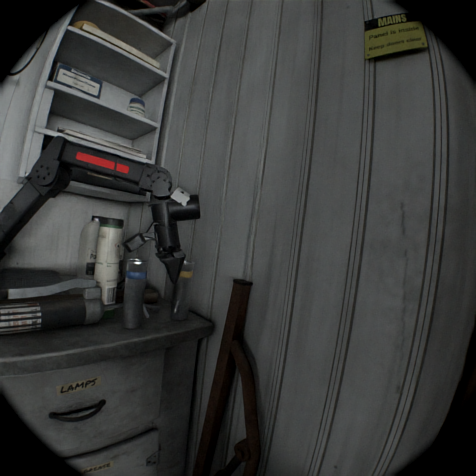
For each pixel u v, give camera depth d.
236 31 0.701
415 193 0.372
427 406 0.326
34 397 0.366
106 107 0.752
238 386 0.582
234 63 0.692
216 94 0.735
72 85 0.676
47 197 0.537
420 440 0.318
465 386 0.299
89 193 0.876
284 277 0.524
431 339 0.339
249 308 0.580
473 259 0.308
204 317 0.685
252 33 0.652
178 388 0.631
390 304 0.384
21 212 0.500
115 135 0.999
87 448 0.454
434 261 0.344
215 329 0.652
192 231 0.748
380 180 0.410
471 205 0.315
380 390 0.378
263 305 0.554
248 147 0.626
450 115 0.338
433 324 0.339
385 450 0.350
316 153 0.497
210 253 0.690
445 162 0.341
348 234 0.442
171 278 0.607
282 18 0.582
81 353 0.402
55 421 0.391
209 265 0.689
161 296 0.835
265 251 0.563
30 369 0.341
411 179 0.377
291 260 0.511
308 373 0.468
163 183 0.562
